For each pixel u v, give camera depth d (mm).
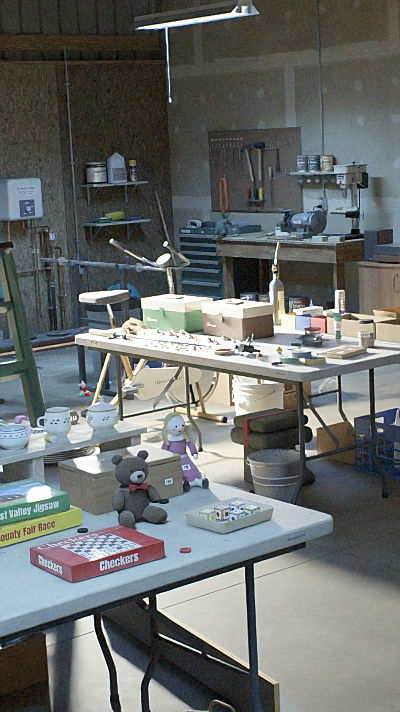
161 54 12447
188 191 12402
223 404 8710
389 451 7046
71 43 11859
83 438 4018
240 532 3464
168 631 4493
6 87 11374
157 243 12558
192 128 12222
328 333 6704
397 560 5440
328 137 10854
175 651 4464
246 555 3367
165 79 12426
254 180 11613
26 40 11567
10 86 11398
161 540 3283
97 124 11998
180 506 3734
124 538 3315
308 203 11152
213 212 12157
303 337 6416
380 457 7047
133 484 3555
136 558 3230
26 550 3403
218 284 11441
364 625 4752
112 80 12053
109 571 3186
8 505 3469
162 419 8361
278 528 3483
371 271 10047
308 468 6980
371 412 6243
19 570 3247
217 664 3743
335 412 8312
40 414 5415
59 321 11951
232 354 6235
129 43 12252
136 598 3205
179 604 5058
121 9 12206
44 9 11693
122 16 12220
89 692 4295
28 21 11606
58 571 3172
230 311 6668
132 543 3271
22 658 4337
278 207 11417
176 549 3349
